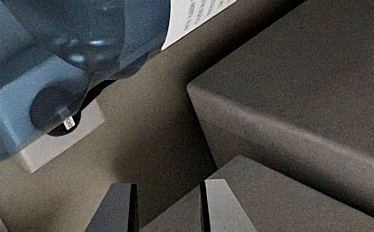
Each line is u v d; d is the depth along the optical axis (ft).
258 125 2.140
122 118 2.415
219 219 0.795
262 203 2.007
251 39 2.477
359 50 2.207
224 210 0.812
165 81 2.474
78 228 2.426
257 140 2.197
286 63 2.282
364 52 2.189
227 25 2.561
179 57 2.481
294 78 2.199
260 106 2.138
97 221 0.799
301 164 2.076
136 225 0.840
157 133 2.509
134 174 2.498
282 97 2.139
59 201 2.360
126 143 2.448
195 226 2.020
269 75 2.258
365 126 1.908
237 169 2.162
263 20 2.646
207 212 0.817
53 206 2.352
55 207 2.357
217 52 2.566
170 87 2.491
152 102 2.465
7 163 2.225
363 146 1.847
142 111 2.452
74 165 2.358
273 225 1.924
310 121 2.002
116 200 0.840
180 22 1.393
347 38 2.284
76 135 2.170
